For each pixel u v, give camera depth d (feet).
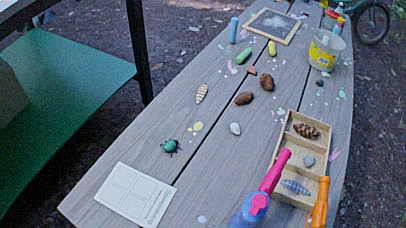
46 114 3.000
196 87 2.240
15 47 4.320
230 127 1.892
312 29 3.171
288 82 2.325
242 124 1.959
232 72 2.394
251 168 1.691
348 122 1.987
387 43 6.399
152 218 1.427
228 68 2.438
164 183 1.597
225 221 1.431
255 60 2.557
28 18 1.524
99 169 1.655
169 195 1.539
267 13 3.322
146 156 1.746
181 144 1.824
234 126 1.884
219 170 1.681
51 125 2.874
